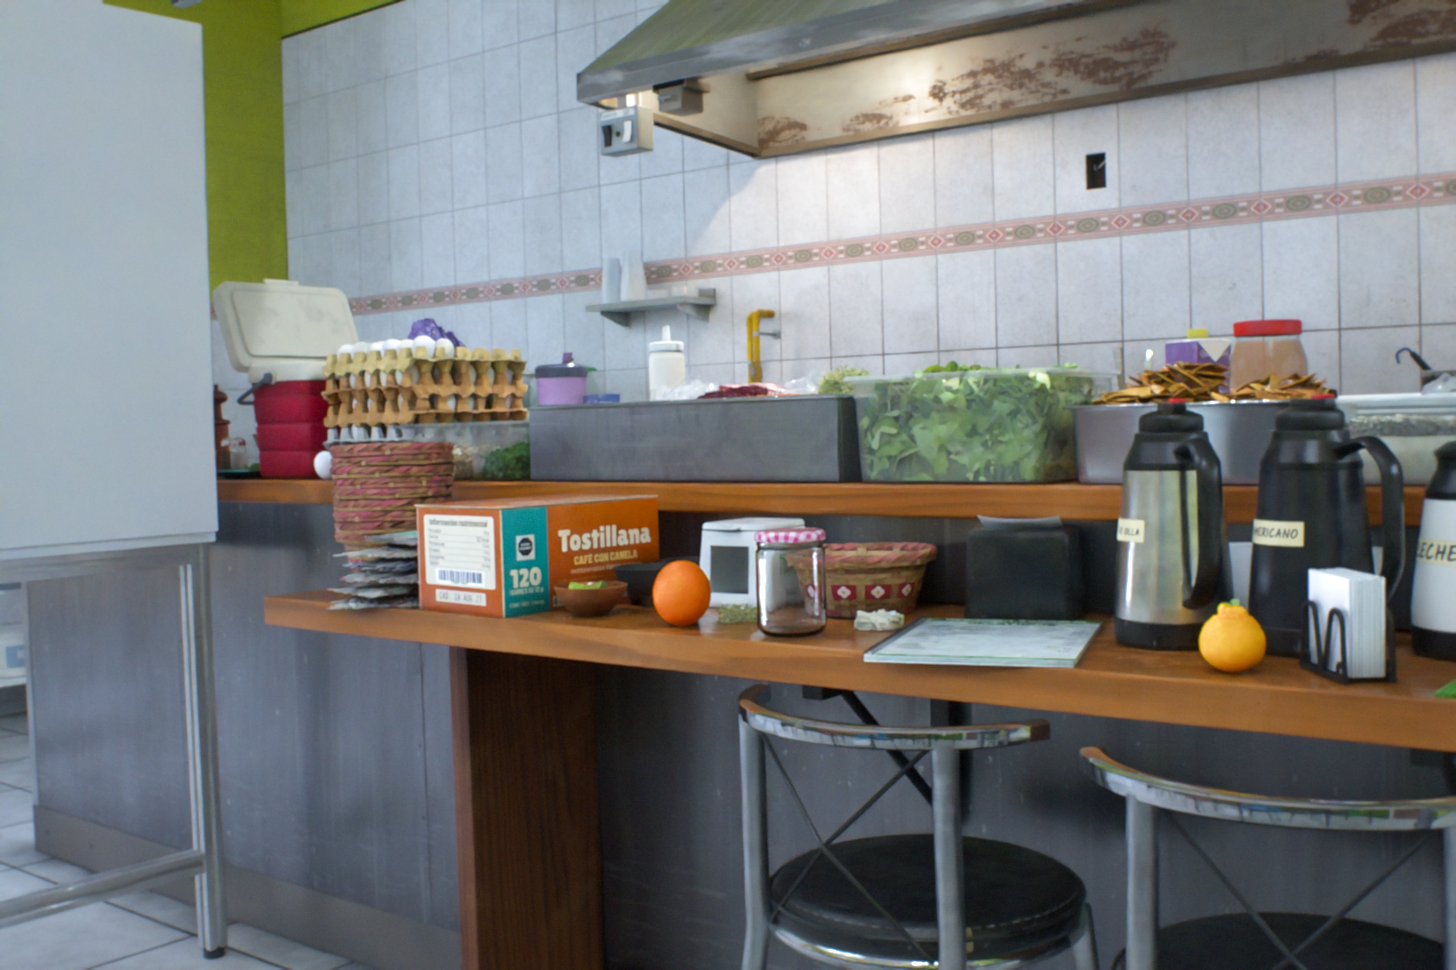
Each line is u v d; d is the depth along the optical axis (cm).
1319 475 145.8
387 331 608.7
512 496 244.2
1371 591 131.7
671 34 412.2
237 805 304.2
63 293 259.0
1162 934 143.9
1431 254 360.1
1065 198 420.2
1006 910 152.9
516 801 224.1
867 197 461.4
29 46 253.4
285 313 313.2
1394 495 139.6
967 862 168.2
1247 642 137.1
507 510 195.7
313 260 637.7
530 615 197.7
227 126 624.6
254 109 635.3
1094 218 415.0
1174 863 179.1
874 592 185.7
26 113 253.2
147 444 272.1
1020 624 172.0
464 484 251.4
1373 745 163.9
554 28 541.9
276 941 294.7
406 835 270.1
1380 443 141.4
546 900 229.3
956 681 152.8
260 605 295.3
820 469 208.0
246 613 298.5
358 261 618.5
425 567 206.7
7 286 250.9
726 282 497.6
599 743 238.6
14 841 371.2
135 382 270.1
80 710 343.6
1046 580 176.7
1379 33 364.2
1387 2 362.6
